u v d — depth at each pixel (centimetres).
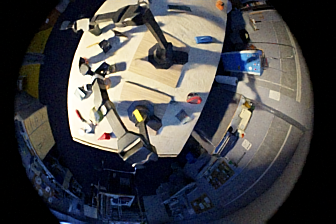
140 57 49.3
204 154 198.3
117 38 39.5
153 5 32.6
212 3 34.8
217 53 64.7
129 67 49.8
